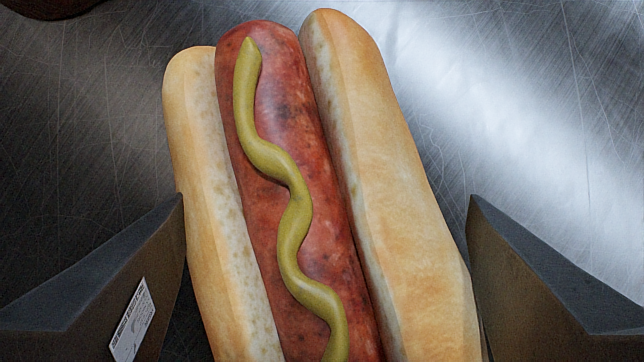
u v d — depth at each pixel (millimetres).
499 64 156
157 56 164
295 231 109
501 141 155
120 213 161
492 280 109
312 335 111
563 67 155
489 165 155
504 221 110
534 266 92
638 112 152
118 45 165
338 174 120
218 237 114
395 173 114
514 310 99
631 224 150
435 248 115
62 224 163
